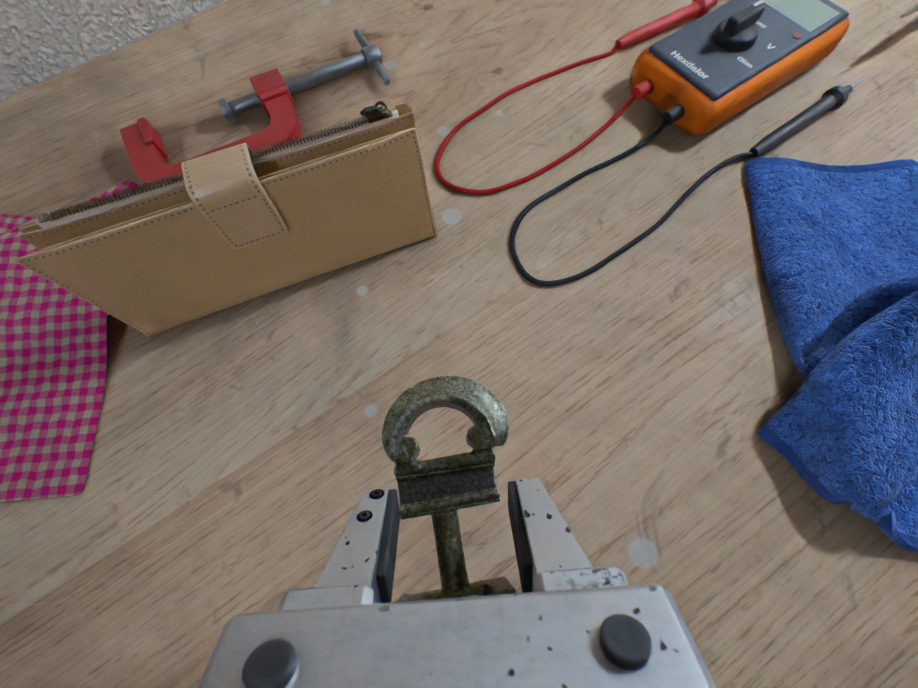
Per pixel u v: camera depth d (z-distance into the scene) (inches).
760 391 10.19
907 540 8.77
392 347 10.87
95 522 9.59
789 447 9.43
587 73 14.08
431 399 4.88
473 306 11.21
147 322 10.65
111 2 14.81
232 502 9.66
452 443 9.98
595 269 11.37
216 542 9.37
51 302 11.05
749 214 11.96
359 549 3.81
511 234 11.81
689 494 9.43
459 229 12.07
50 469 9.99
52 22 14.36
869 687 8.13
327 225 10.05
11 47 14.24
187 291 10.18
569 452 9.83
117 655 8.68
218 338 11.10
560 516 4.05
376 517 4.16
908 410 8.55
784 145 12.79
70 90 14.52
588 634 2.27
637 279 11.35
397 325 11.08
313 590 3.36
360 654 2.24
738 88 12.03
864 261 10.96
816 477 9.02
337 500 9.61
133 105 14.18
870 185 11.85
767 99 13.45
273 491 9.71
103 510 9.68
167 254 9.08
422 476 4.70
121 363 10.93
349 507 9.55
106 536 9.48
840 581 8.76
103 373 10.72
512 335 10.89
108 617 8.92
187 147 13.46
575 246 11.76
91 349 10.84
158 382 10.72
